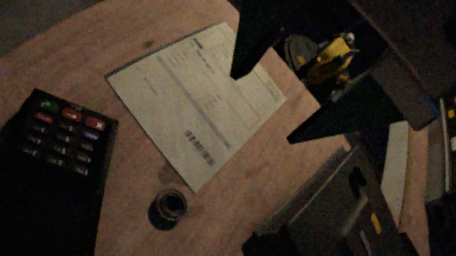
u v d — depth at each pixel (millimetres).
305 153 407
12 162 166
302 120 431
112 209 235
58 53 252
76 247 174
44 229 165
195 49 359
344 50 809
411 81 77
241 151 342
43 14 1049
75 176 186
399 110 85
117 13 311
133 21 320
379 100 91
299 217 275
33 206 167
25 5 1000
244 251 294
